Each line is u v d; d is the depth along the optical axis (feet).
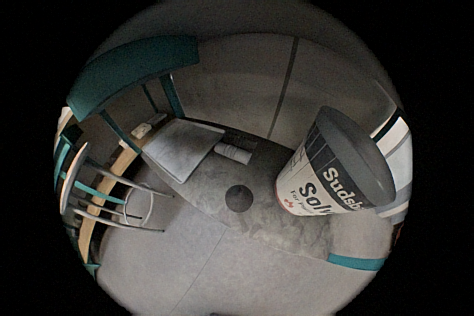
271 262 1.289
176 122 2.485
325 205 0.489
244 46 0.777
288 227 1.022
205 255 1.411
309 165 0.570
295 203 0.838
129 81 0.377
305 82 0.855
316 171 0.504
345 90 0.545
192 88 1.836
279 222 1.075
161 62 0.517
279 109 1.445
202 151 1.765
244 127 2.233
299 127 1.496
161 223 1.711
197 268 1.225
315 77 0.712
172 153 1.765
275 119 1.652
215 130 2.102
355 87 0.400
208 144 1.867
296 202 0.815
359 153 0.203
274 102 1.391
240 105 1.775
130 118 2.350
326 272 0.803
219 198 1.291
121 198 1.909
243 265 1.298
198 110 2.434
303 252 0.787
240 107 1.817
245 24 0.349
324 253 0.691
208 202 1.257
